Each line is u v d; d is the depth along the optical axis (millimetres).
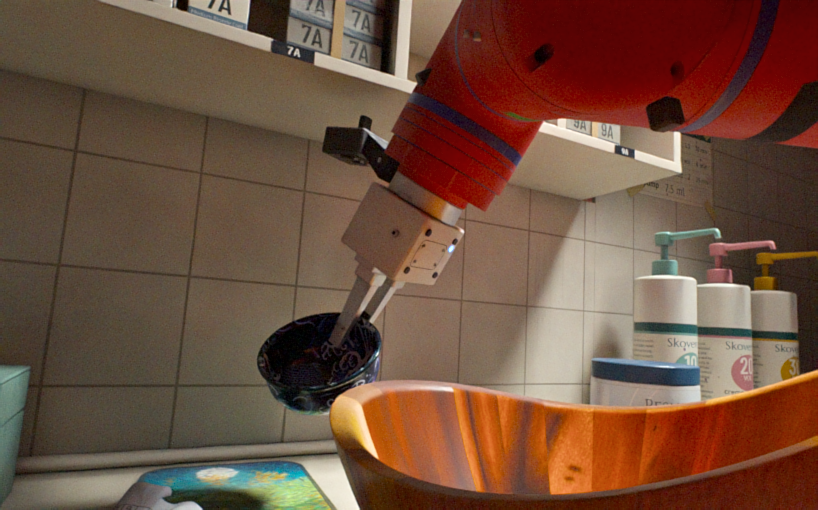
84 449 444
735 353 720
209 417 493
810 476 124
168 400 478
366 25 439
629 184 666
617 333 767
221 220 514
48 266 443
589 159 580
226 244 514
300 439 532
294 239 548
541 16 198
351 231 385
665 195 849
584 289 743
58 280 446
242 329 514
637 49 205
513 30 203
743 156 970
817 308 1050
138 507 256
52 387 437
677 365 507
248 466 465
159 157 492
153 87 458
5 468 345
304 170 560
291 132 549
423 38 608
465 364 636
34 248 440
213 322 502
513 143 352
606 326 758
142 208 482
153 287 480
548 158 584
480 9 239
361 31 436
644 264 810
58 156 454
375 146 409
